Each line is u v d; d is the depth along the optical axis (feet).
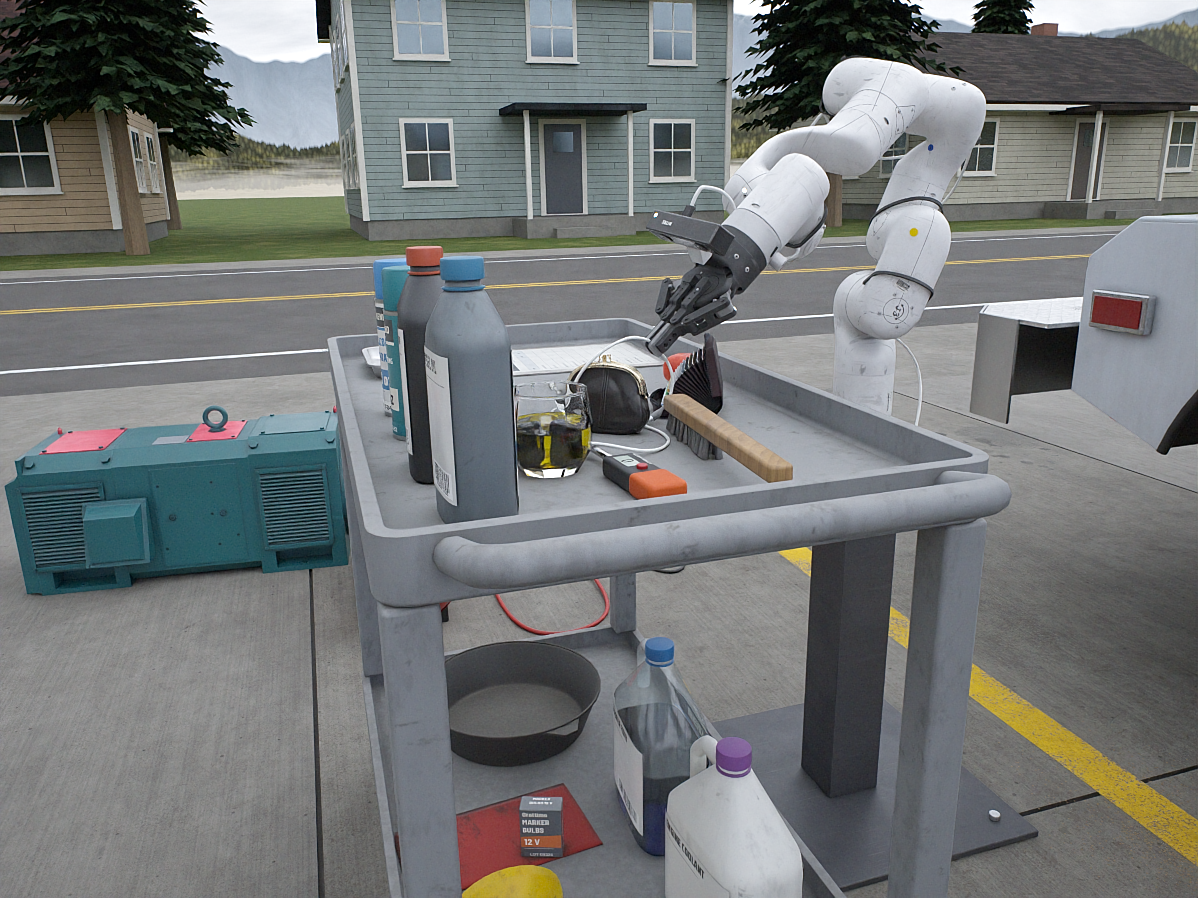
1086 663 6.784
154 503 8.296
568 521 2.265
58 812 5.373
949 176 4.438
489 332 2.332
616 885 4.048
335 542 8.764
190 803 5.429
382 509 2.708
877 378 4.652
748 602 7.887
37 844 5.110
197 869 4.896
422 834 2.384
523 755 4.832
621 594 5.970
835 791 5.289
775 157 3.905
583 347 5.307
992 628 7.342
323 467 8.501
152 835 5.163
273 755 5.876
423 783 2.345
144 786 5.594
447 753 2.347
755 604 7.846
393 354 3.359
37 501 8.072
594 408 3.451
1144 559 8.602
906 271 4.274
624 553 1.984
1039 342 8.107
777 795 5.326
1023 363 8.113
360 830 5.169
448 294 2.383
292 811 5.340
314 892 4.718
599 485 2.886
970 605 2.772
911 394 15.434
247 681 6.775
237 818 5.290
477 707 5.432
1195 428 6.203
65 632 7.598
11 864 4.961
